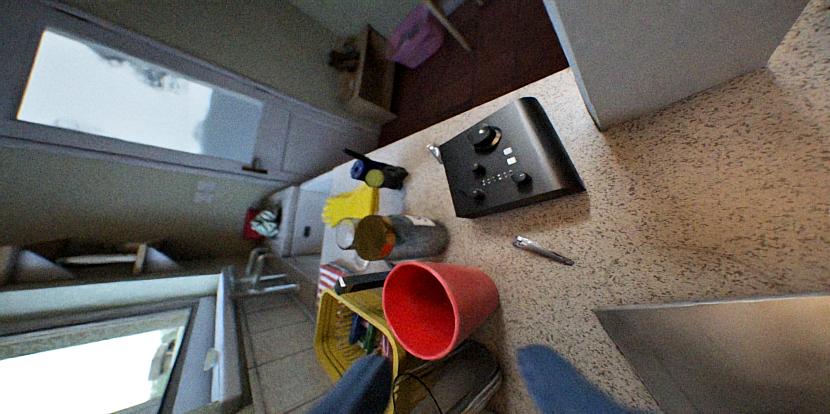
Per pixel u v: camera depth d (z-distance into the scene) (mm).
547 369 53
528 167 190
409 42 1690
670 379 138
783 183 124
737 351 122
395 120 2140
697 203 146
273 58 1659
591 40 104
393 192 413
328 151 1955
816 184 117
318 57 1893
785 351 112
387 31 1956
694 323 134
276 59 1673
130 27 1193
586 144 197
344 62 1839
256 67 1585
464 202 235
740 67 134
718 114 145
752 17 102
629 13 94
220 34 1450
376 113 2065
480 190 216
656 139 164
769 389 114
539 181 182
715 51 119
